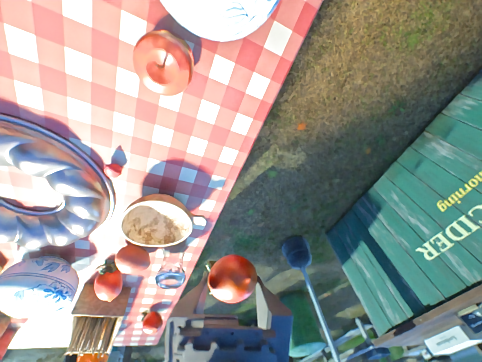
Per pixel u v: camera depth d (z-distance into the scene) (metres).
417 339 1.406
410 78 1.239
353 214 1.812
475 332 1.073
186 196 0.415
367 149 1.517
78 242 0.451
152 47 0.207
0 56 0.248
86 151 0.332
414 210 1.389
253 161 1.450
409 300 1.300
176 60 0.215
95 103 0.292
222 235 1.881
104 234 0.447
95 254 0.482
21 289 0.385
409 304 1.295
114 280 0.483
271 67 0.295
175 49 0.212
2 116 0.281
